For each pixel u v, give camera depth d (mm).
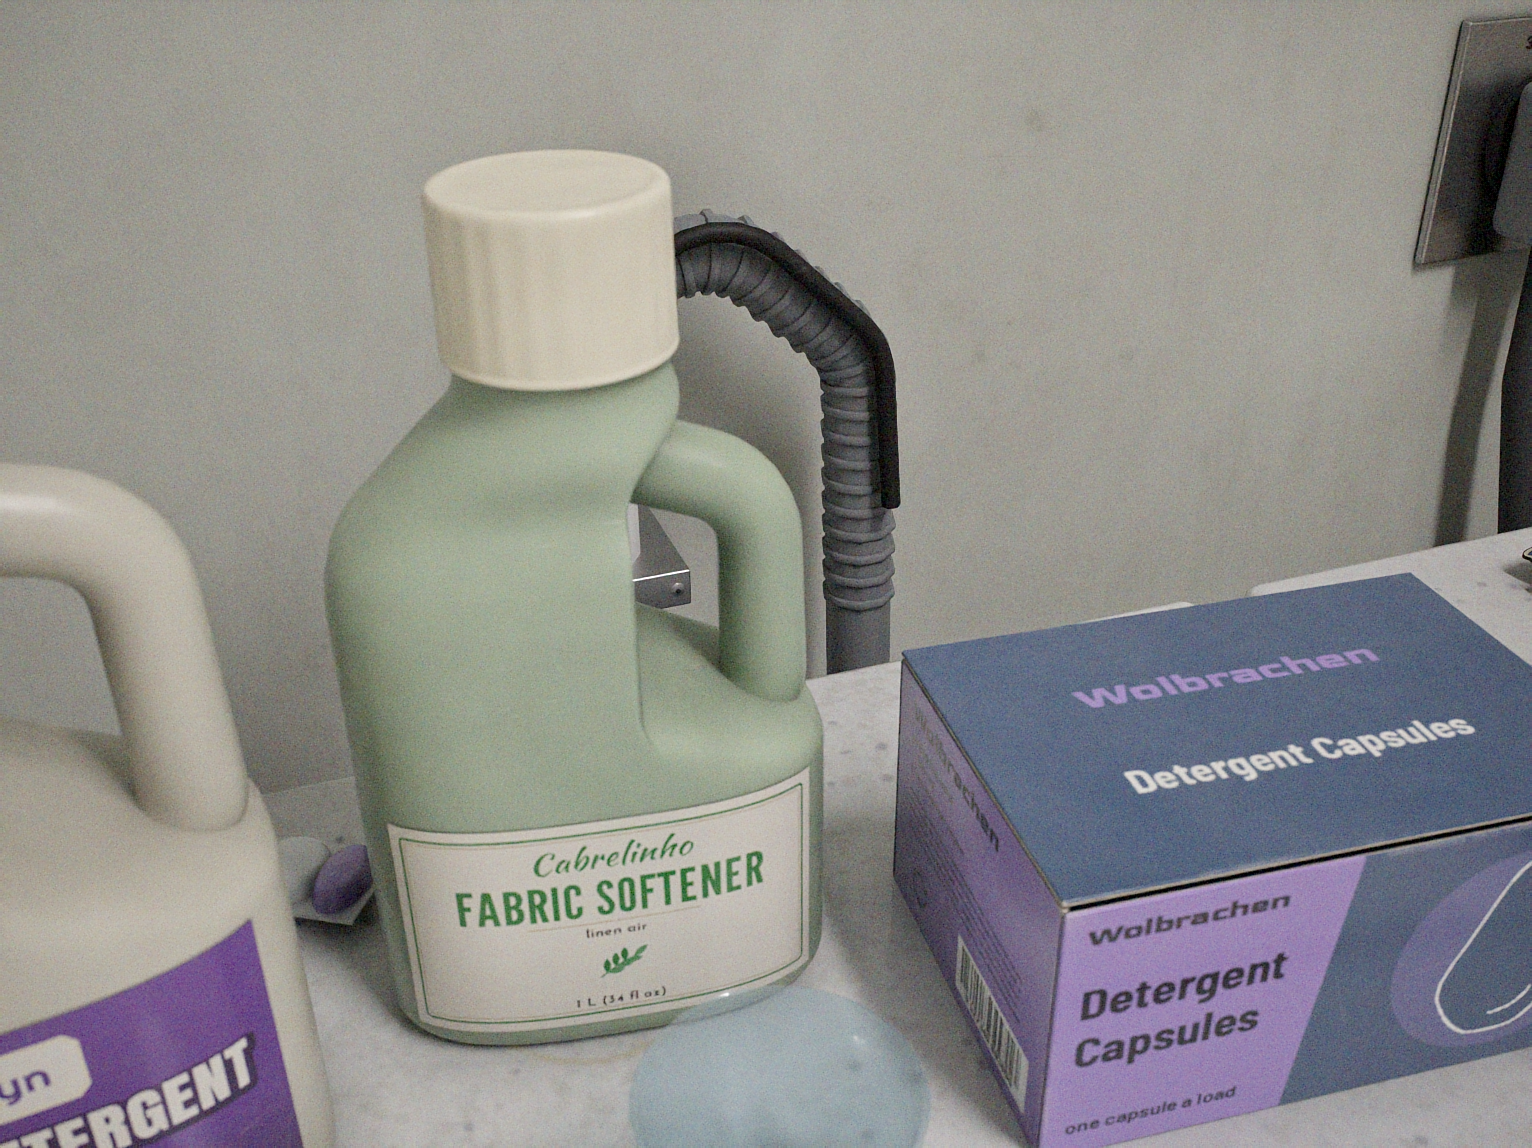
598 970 416
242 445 608
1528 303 760
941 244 671
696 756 392
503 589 359
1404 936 388
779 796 407
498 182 350
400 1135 405
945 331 692
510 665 366
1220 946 372
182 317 577
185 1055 336
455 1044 432
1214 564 814
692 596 712
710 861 407
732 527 393
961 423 718
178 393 590
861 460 626
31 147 534
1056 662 442
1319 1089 409
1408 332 785
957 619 772
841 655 675
